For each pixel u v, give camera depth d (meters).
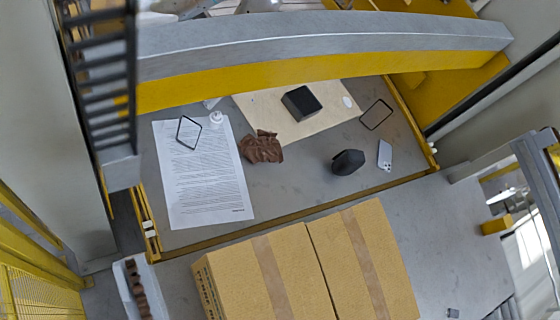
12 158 0.615
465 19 0.628
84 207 1.005
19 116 0.502
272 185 1.120
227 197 1.109
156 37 0.554
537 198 0.725
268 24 0.569
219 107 1.194
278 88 1.217
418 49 0.662
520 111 0.831
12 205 0.967
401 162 1.153
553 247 0.687
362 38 0.595
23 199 0.812
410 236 1.075
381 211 0.837
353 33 0.575
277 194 1.113
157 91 0.661
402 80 1.241
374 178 1.133
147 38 0.553
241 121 1.180
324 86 1.227
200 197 1.108
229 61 0.608
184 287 1.037
